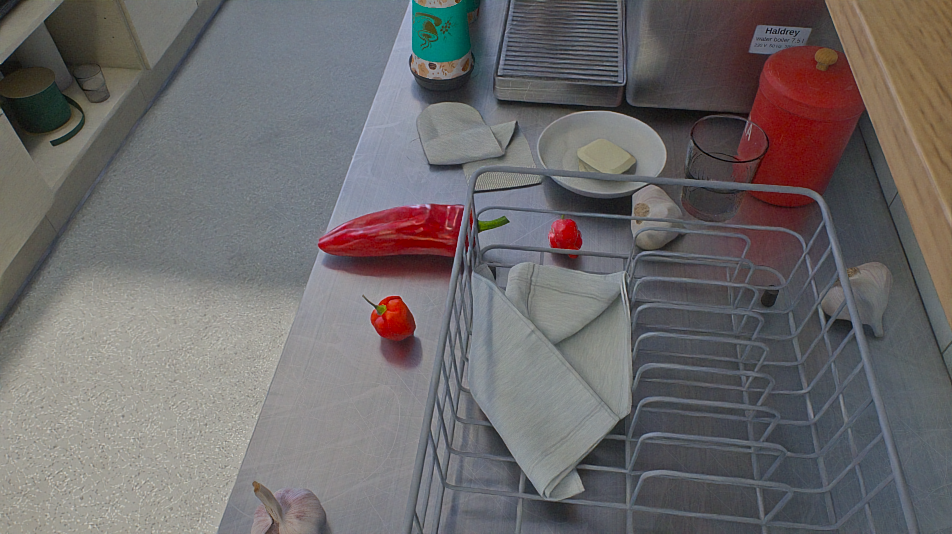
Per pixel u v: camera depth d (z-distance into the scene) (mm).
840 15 370
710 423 638
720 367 676
